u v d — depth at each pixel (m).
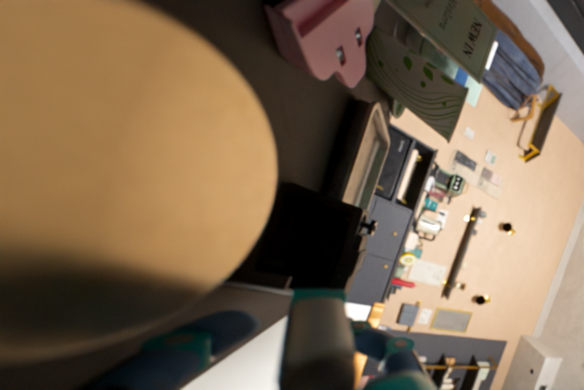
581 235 2.745
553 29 1.551
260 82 0.114
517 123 2.106
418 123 1.673
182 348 0.070
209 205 0.052
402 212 1.356
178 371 0.067
